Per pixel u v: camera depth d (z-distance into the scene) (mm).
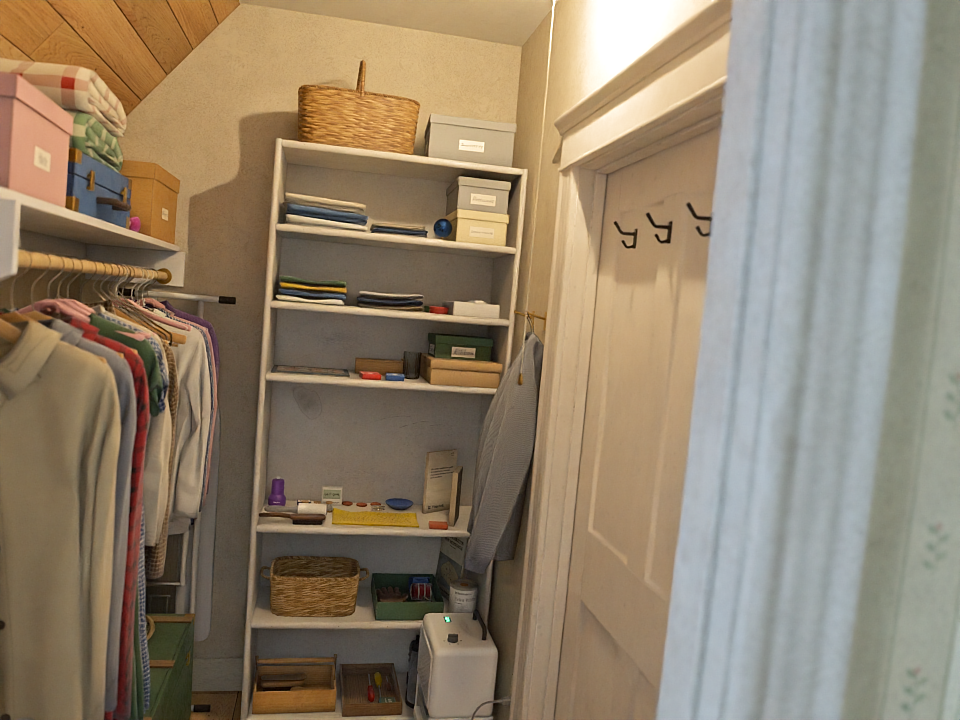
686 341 1639
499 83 2943
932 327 739
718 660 739
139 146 2697
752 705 714
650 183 1858
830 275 690
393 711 2715
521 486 2384
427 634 2536
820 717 732
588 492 2132
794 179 682
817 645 727
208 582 2785
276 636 2926
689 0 1516
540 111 2607
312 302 2536
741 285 735
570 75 2289
